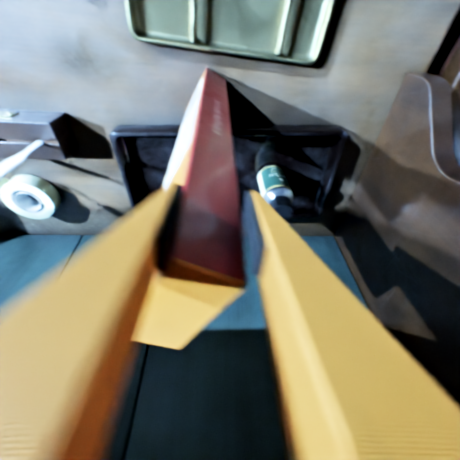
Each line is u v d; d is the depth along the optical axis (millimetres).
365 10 210
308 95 252
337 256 357
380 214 278
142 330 76
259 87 245
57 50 219
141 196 317
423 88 222
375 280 286
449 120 214
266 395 224
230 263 65
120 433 200
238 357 247
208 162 98
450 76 256
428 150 215
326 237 386
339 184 327
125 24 209
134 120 261
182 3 200
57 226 352
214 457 192
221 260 64
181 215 68
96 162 291
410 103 236
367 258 302
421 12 213
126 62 227
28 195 316
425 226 218
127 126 257
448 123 214
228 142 125
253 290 308
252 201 76
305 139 276
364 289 307
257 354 250
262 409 216
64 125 250
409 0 208
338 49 227
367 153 298
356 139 286
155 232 52
